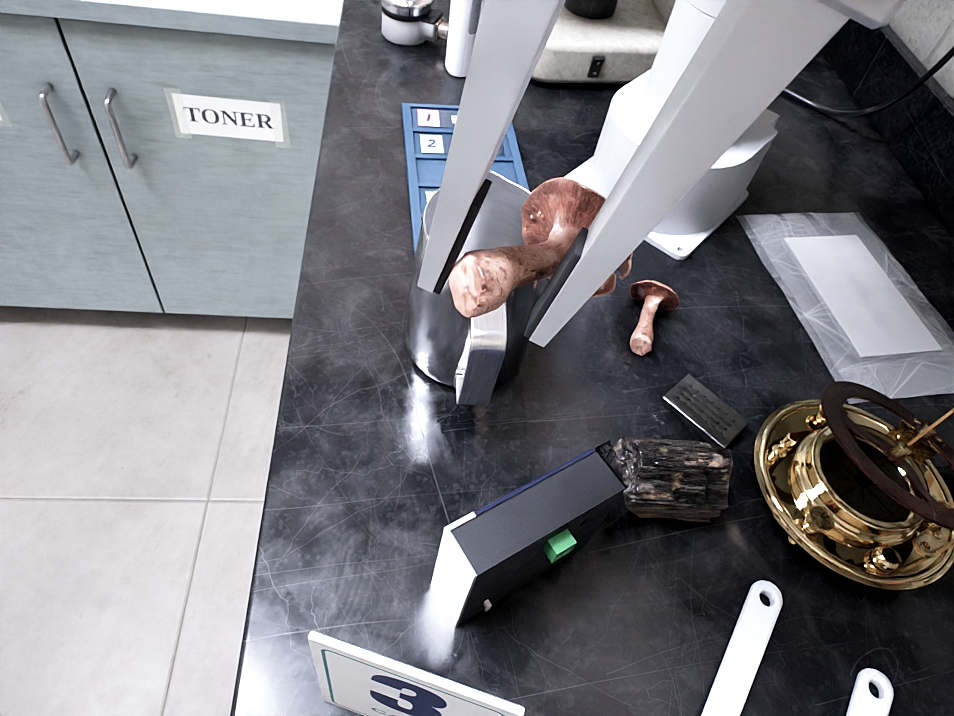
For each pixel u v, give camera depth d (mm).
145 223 1216
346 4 750
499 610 362
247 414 1384
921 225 626
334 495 391
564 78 683
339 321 471
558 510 316
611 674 349
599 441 436
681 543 399
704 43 138
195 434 1342
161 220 1212
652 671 352
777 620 377
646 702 343
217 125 1061
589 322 499
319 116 1056
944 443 409
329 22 935
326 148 588
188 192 1164
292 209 1204
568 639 357
